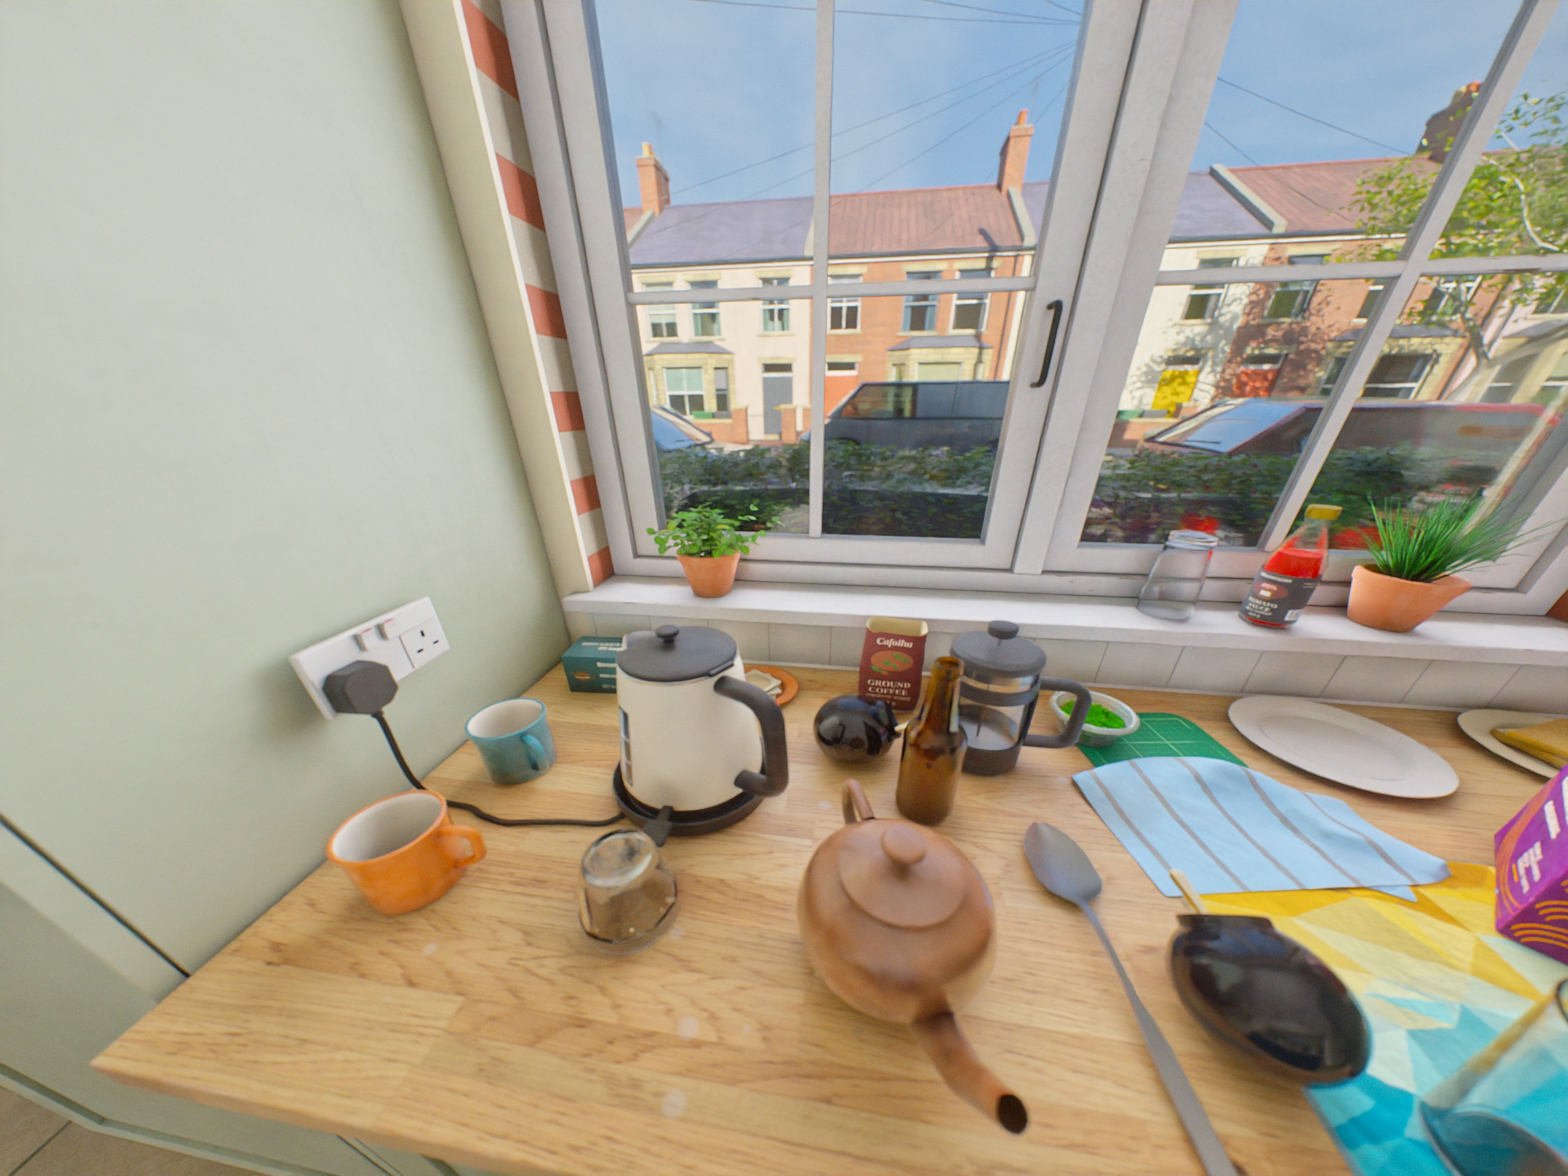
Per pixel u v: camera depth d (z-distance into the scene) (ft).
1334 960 1.281
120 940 1.161
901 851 1.088
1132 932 1.355
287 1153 2.163
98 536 1.082
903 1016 1.028
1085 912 1.362
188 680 1.245
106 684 1.108
